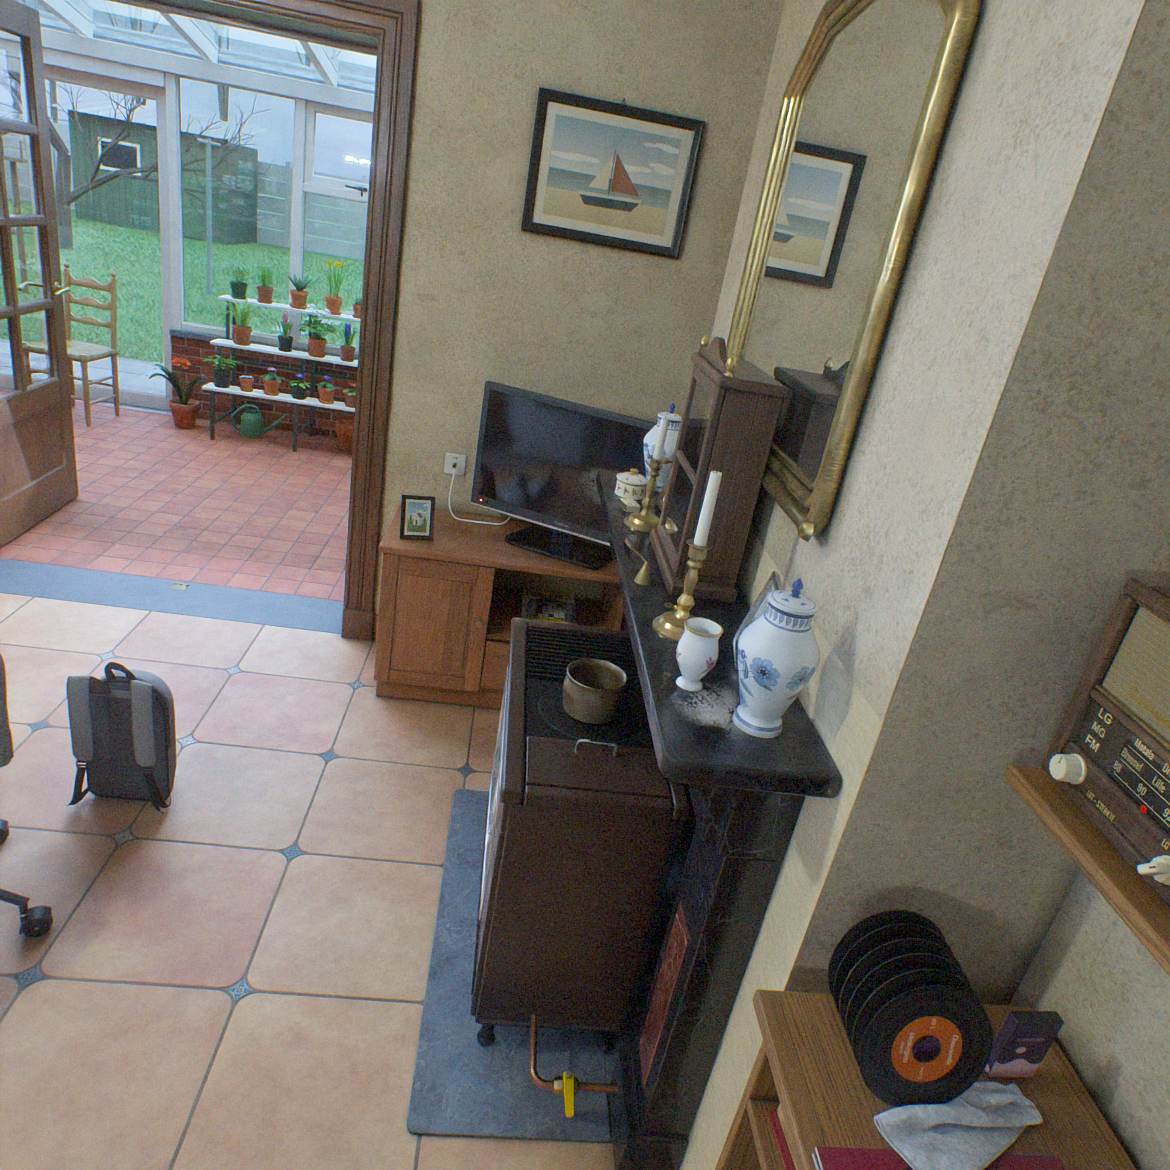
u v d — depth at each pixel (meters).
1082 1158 1.010
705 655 1.265
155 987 1.841
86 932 1.938
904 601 1.049
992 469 0.930
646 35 2.630
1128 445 0.929
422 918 2.150
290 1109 1.651
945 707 1.060
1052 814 0.941
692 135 2.744
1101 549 0.981
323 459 5.496
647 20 2.613
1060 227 0.831
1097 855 0.881
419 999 1.930
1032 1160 0.986
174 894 2.081
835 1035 1.112
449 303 2.925
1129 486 0.950
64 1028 1.723
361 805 2.503
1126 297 0.861
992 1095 1.044
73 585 3.409
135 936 1.951
